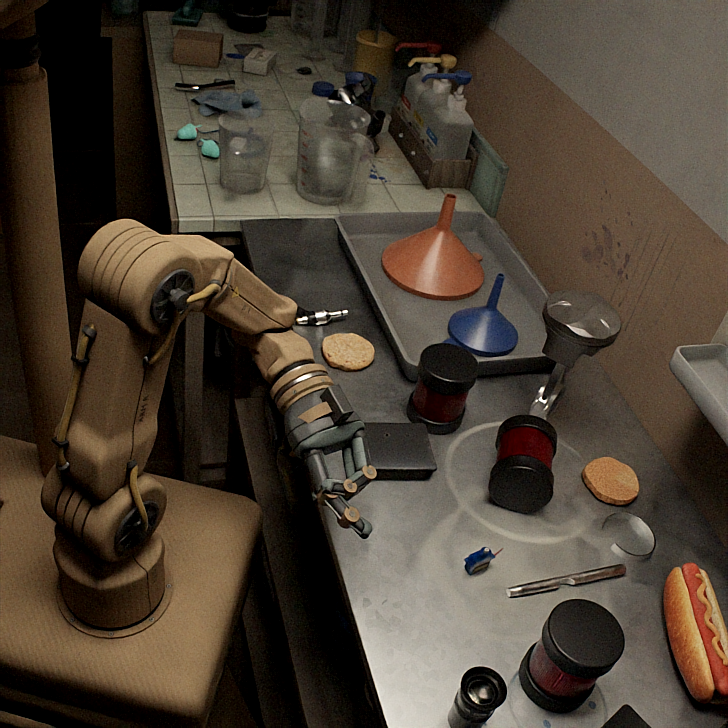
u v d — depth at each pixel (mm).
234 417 1489
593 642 655
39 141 634
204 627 799
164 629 783
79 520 671
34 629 760
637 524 882
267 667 1503
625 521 886
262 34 1993
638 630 775
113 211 2840
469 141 1462
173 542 866
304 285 1147
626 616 786
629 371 1061
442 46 1577
